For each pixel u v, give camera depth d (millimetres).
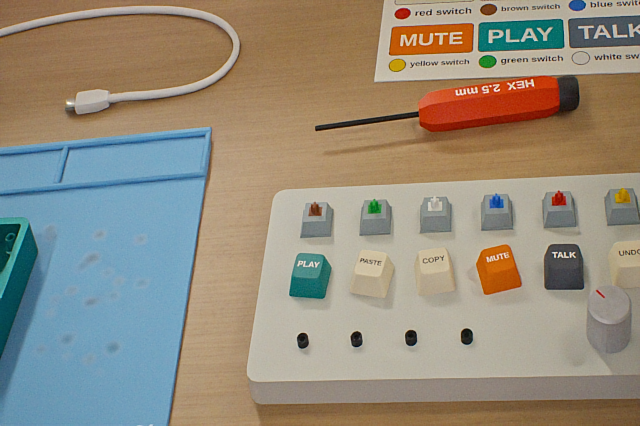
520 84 574
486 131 579
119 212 575
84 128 630
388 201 537
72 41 689
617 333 453
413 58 628
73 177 599
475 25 639
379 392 472
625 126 567
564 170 552
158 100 637
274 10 680
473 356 468
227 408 485
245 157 593
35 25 703
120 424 485
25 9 721
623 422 451
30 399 501
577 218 512
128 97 636
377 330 485
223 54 657
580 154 558
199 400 490
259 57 650
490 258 492
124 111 635
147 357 508
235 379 495
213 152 600
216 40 668
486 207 515
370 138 589
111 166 600
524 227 513
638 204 512
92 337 521
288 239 530
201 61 656
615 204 505
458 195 533
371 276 495
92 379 504
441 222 517
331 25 661
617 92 585
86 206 582
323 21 665
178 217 566
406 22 651
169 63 659
